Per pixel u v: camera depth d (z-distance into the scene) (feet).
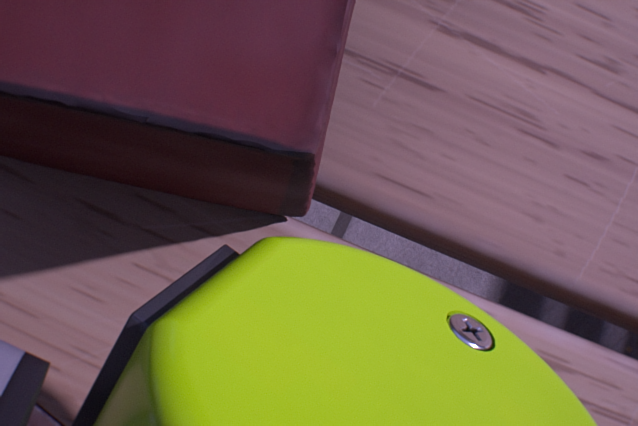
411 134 0.496
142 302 0.474
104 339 0.470
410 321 0.296
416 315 0.301
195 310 0.250
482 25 0.507
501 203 0.494
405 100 0.498
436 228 0.492
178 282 0.272
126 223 0.479
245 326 0.255
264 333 0.257
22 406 0.175
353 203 0.497
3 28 0.320
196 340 0.241
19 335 0.467
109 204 0.480
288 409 0.237
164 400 0.224
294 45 0.327
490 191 0.494
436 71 0.502
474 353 0.300
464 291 0.490
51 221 0.477
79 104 0.319
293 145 0.322
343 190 0.492
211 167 0.381
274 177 0.372
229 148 0.335
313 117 0.323
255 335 0.254
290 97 0.325
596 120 0.503
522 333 0.484
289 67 0.326
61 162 0.450
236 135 0.321
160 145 0.355
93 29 0.322
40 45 0.320
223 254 0.294
